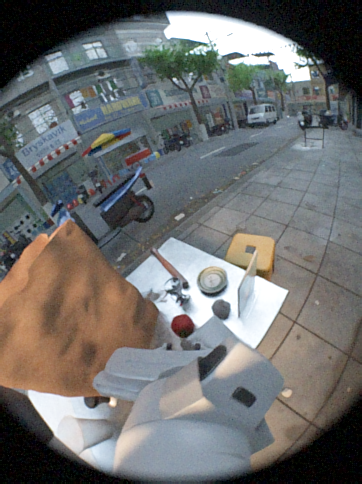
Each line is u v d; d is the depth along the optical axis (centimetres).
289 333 62.2
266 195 160.0
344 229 85.8
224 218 155.2
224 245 127.8
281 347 59.2
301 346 54.4
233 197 180.8
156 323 40.5
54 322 15.4
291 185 158.1
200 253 54.7
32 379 9.5
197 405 5.1
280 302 32.0
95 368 19.2
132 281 56.5
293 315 67.9
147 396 7.6
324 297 64.7
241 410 6.0
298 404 35.1
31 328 11.9
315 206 117.6
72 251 20.3
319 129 428.9
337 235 86.1
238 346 8.1
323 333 52.5
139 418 5.5
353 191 107.0
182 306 41.9
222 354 8.2
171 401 6.1
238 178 245.0
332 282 67.8
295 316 67.0
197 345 21.9
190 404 5.2
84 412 23.5
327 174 148.7
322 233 94.4
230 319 34.3
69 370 15.0
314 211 113.7
